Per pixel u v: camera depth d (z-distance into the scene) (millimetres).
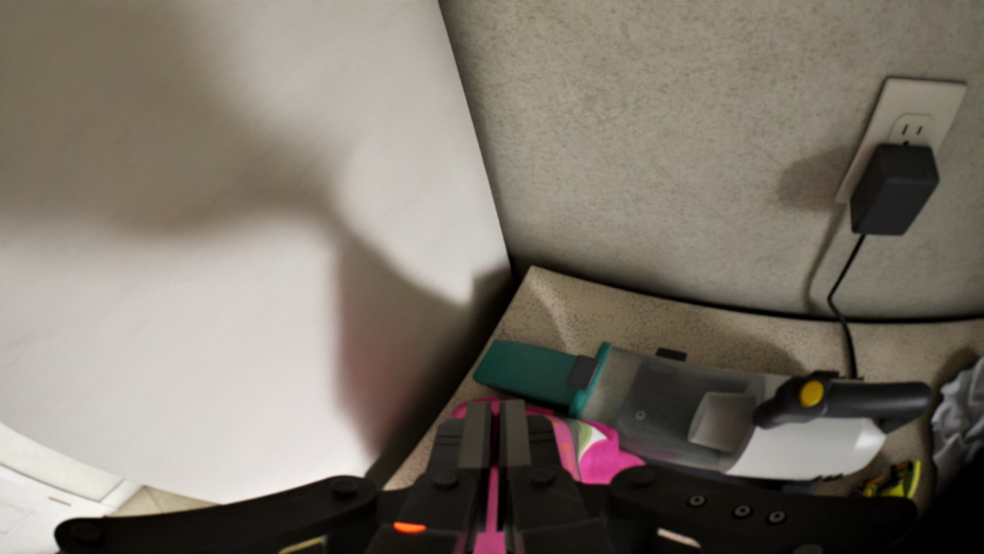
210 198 177
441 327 352
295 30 213
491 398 294
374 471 286
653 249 333
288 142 212
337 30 235
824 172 196
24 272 107
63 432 99
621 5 242
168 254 159
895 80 140
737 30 202
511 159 378
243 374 185
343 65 240
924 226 142
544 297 396
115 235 140
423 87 299
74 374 113
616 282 393
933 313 134
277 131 207
